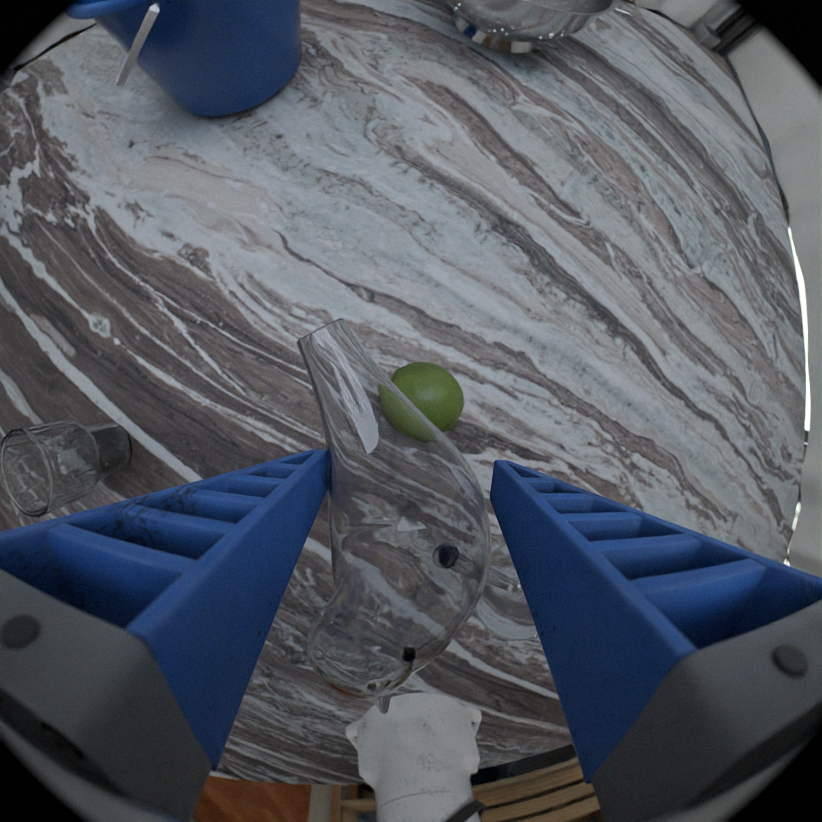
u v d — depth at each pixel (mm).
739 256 376
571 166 345
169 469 336
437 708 364
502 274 349
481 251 345
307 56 307
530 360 359
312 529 354
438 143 332
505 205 343
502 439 363
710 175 362
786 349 398
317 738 380
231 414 338
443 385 296
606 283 360
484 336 353
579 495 73
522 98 333
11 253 289
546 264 352
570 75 334
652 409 377
